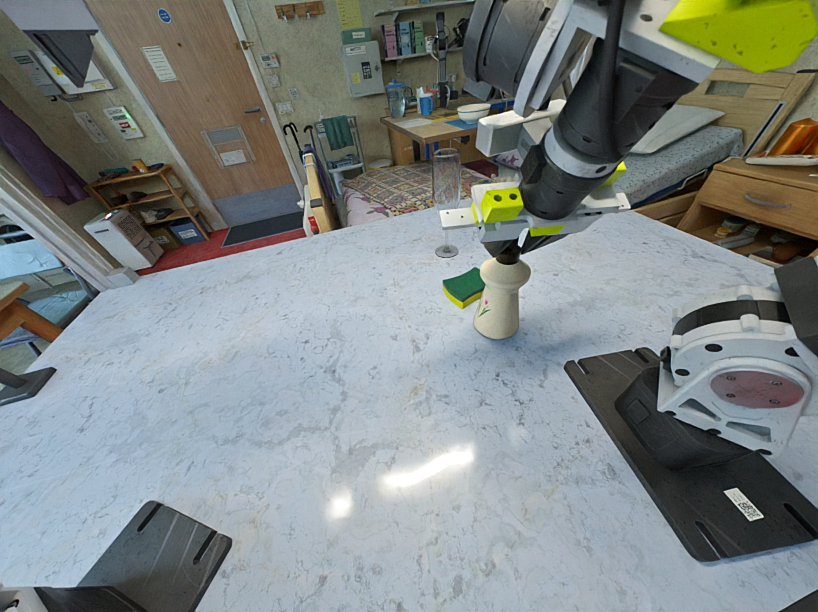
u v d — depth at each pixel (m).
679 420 0.241
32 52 1.927
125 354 0.496
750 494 0.247
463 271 0.567
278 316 0.526
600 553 0.237
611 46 0.125
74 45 0.194
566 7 0.135
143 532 0.278
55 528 0.299
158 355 0.484
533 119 0.232
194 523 0.279
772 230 1.312
